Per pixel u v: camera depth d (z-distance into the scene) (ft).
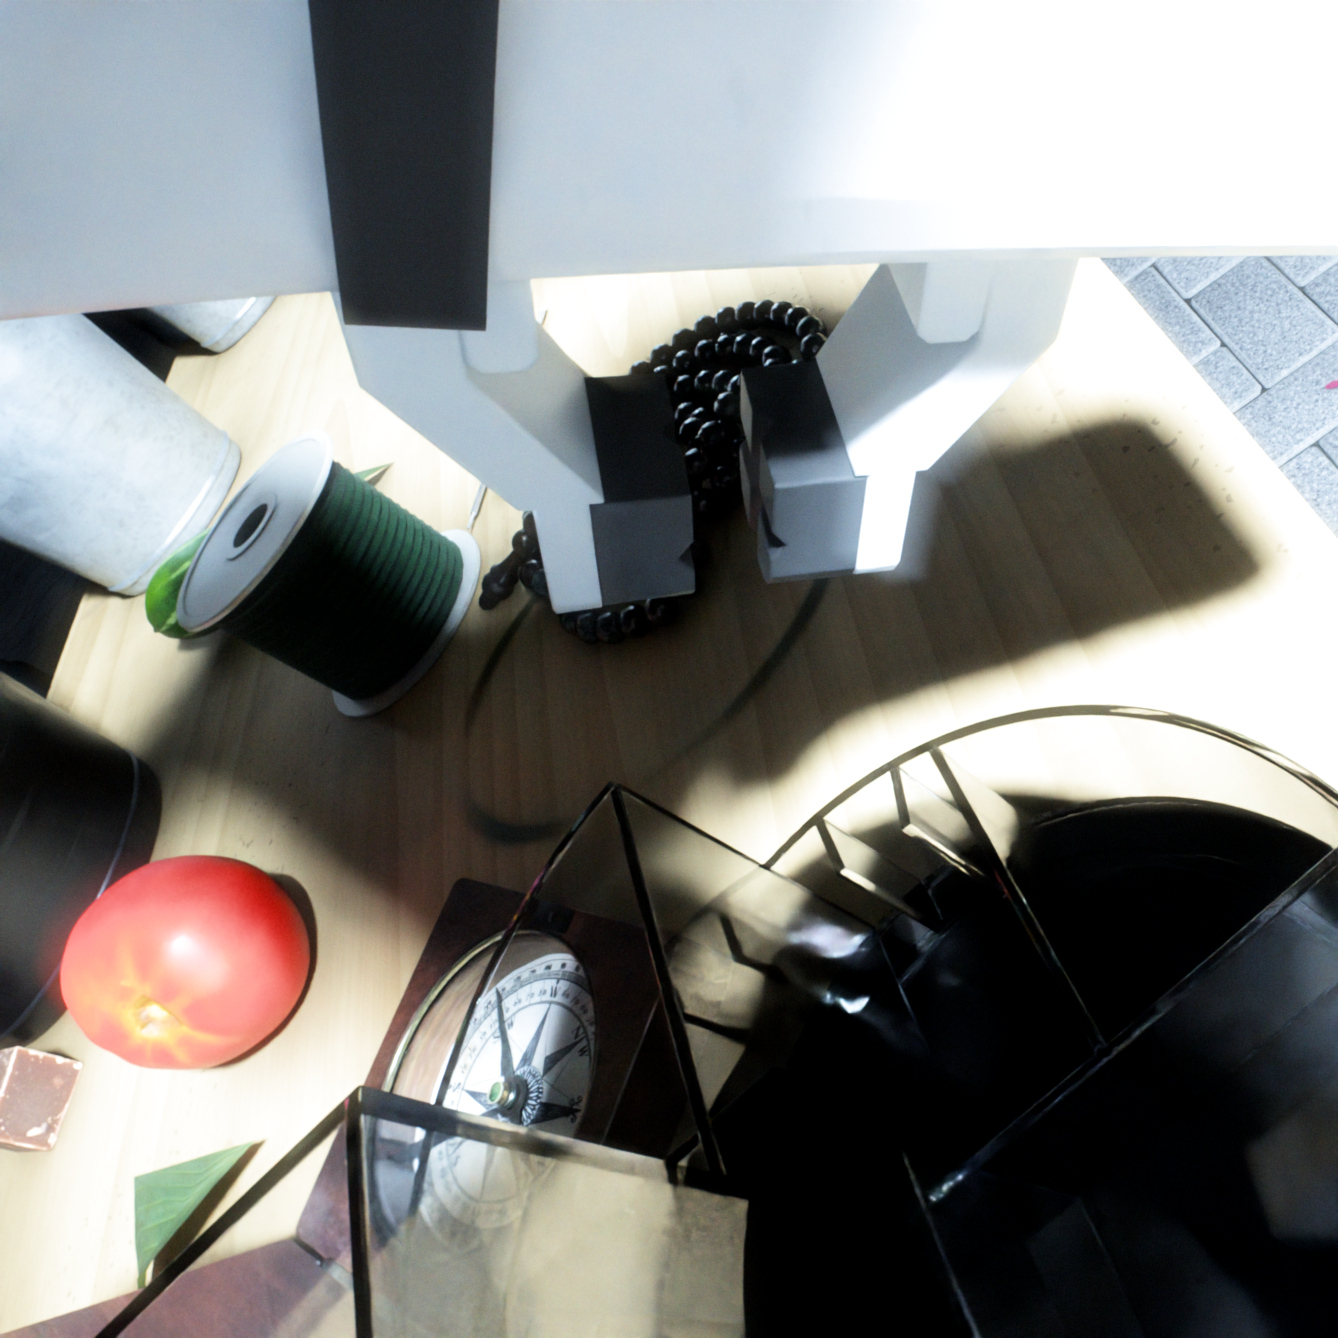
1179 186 0.271
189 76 0.180
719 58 0.211
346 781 1.223
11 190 0.182
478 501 1.364
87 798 1.343
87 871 1.317
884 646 0.882
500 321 0.268
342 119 0.185
